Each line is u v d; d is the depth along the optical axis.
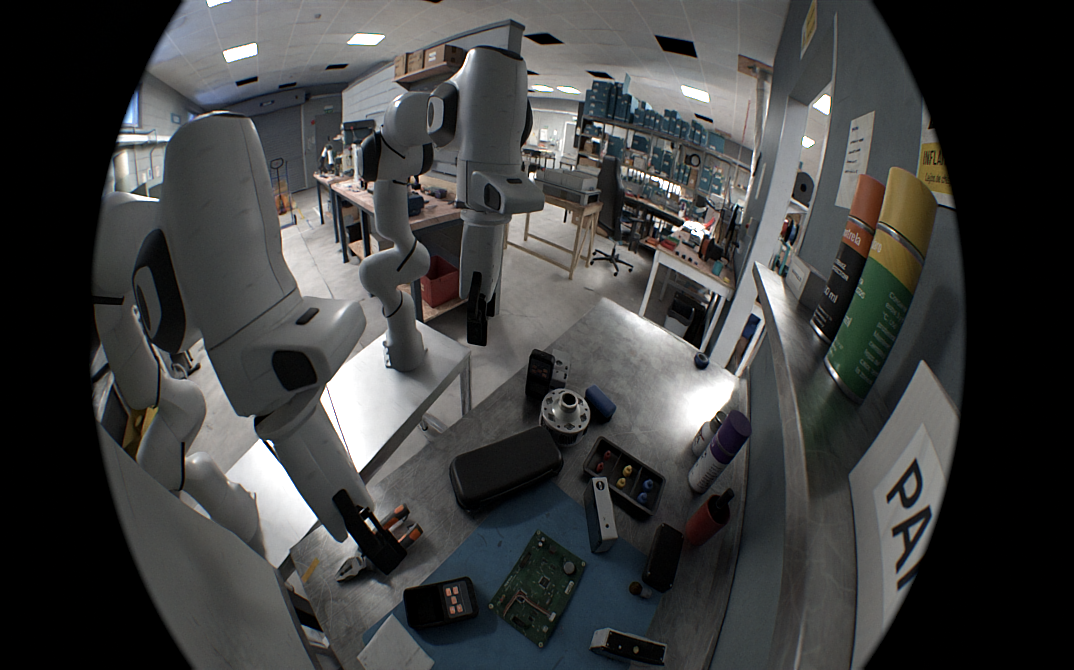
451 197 2.172
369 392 0.878
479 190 0.313
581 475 0.566
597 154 5.342
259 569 0.219
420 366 1.016
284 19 1.524
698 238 2.687
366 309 2.429
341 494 0.164
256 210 0.109
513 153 0.314
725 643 0.228
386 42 3.636
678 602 0.354
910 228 0.061
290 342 0.120
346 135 2.703
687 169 4.101
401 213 0.745
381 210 0.709
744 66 2.103
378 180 0.619
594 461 0.591
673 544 0.424
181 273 0.075
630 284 3.600
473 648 0.294
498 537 0.446
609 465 0.585
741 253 1.983
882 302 0.101
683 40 2.314
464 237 0.349
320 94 5.867
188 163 0.059
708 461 0.501
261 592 0.187
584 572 0.408
